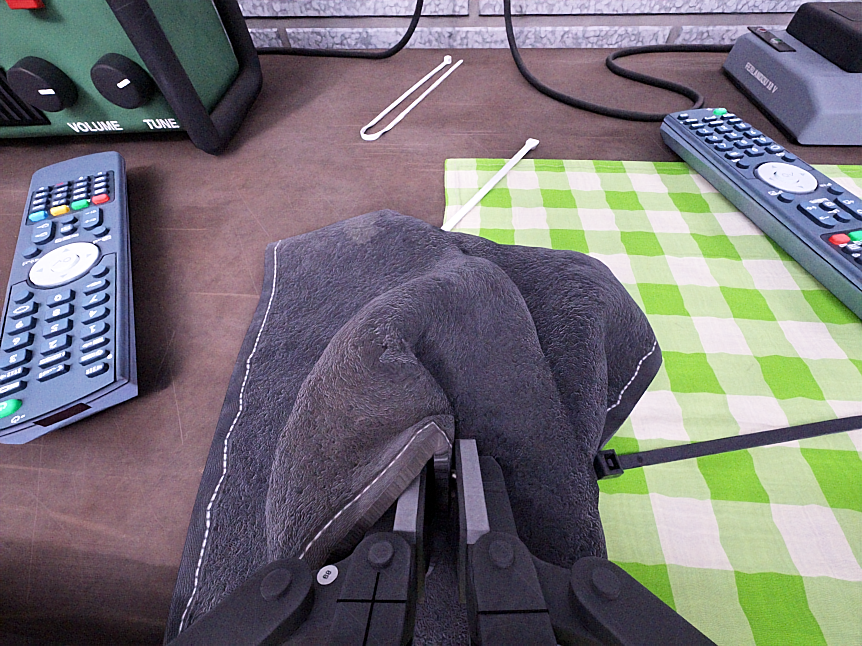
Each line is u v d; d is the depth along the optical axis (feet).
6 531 0.410
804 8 0.933
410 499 0.278
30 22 0.681
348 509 0.274
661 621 0.189
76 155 0.904
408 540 0.252
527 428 0.376
